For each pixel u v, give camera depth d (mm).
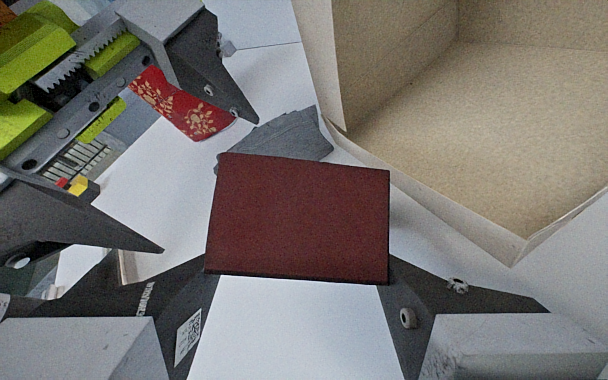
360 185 98
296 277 89
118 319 59
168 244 337
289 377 169
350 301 177
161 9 124
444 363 59
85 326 57
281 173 95
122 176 614
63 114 113
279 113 394
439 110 236
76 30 111
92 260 425
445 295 73
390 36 223
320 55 147
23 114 105
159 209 410
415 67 275
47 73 103
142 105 1624
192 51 127
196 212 348
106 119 145
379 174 100
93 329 57
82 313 64
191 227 333
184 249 312
